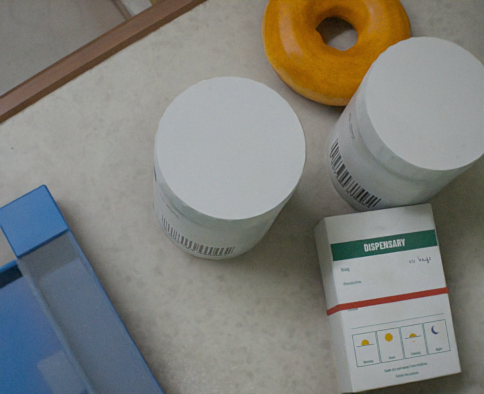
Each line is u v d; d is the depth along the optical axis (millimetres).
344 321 543
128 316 568
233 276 580
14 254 571
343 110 614
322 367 571
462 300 590
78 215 580
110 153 592
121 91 603
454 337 547
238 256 584
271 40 591
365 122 498
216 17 622
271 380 567
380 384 537
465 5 644
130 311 569
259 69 616
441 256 596
